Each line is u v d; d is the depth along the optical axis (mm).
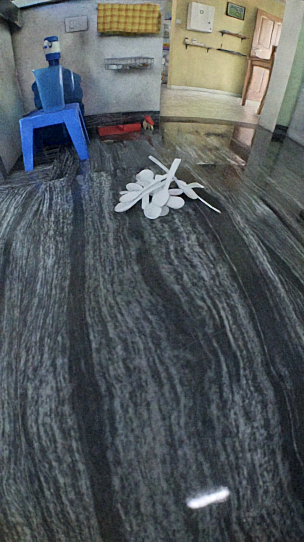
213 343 341
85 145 749
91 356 318
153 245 479
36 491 167
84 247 467
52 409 256
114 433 244
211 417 263
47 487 176
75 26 604
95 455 220
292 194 697
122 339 340
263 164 858
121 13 582
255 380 297
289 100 1169
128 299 389
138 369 309
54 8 486
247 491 182
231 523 149
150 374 305
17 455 198
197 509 170
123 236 494
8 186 659
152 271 433
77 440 231
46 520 138
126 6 551
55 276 413
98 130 975
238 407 271
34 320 348
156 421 259
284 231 543
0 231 498
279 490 174
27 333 331
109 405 271
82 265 435
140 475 206
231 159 848
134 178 675
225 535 136
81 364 308
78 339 334
